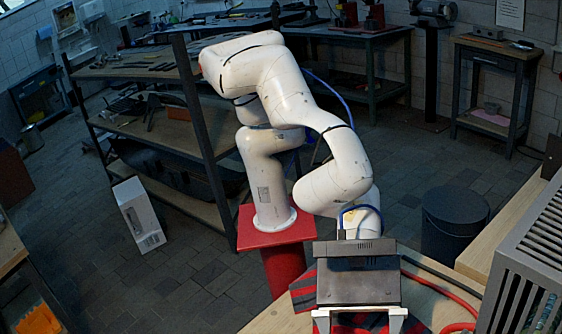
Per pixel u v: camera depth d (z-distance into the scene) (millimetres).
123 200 2067
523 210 977
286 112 618
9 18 3310
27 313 1726
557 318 423
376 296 669
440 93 3051
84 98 5239
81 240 2552
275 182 1052
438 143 2876
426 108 2996
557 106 2431
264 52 591
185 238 2397
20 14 3408
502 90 2654
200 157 1801
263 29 3059
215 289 2104
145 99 2561
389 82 3188
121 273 2270
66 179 3254
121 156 2781
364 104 3428
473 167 2642
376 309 685
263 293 2056
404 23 2722
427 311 800
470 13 2308
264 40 659
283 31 2834
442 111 3175
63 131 4296
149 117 2266
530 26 2091
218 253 2276
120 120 2347
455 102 2645
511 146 2598
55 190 3154
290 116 615
